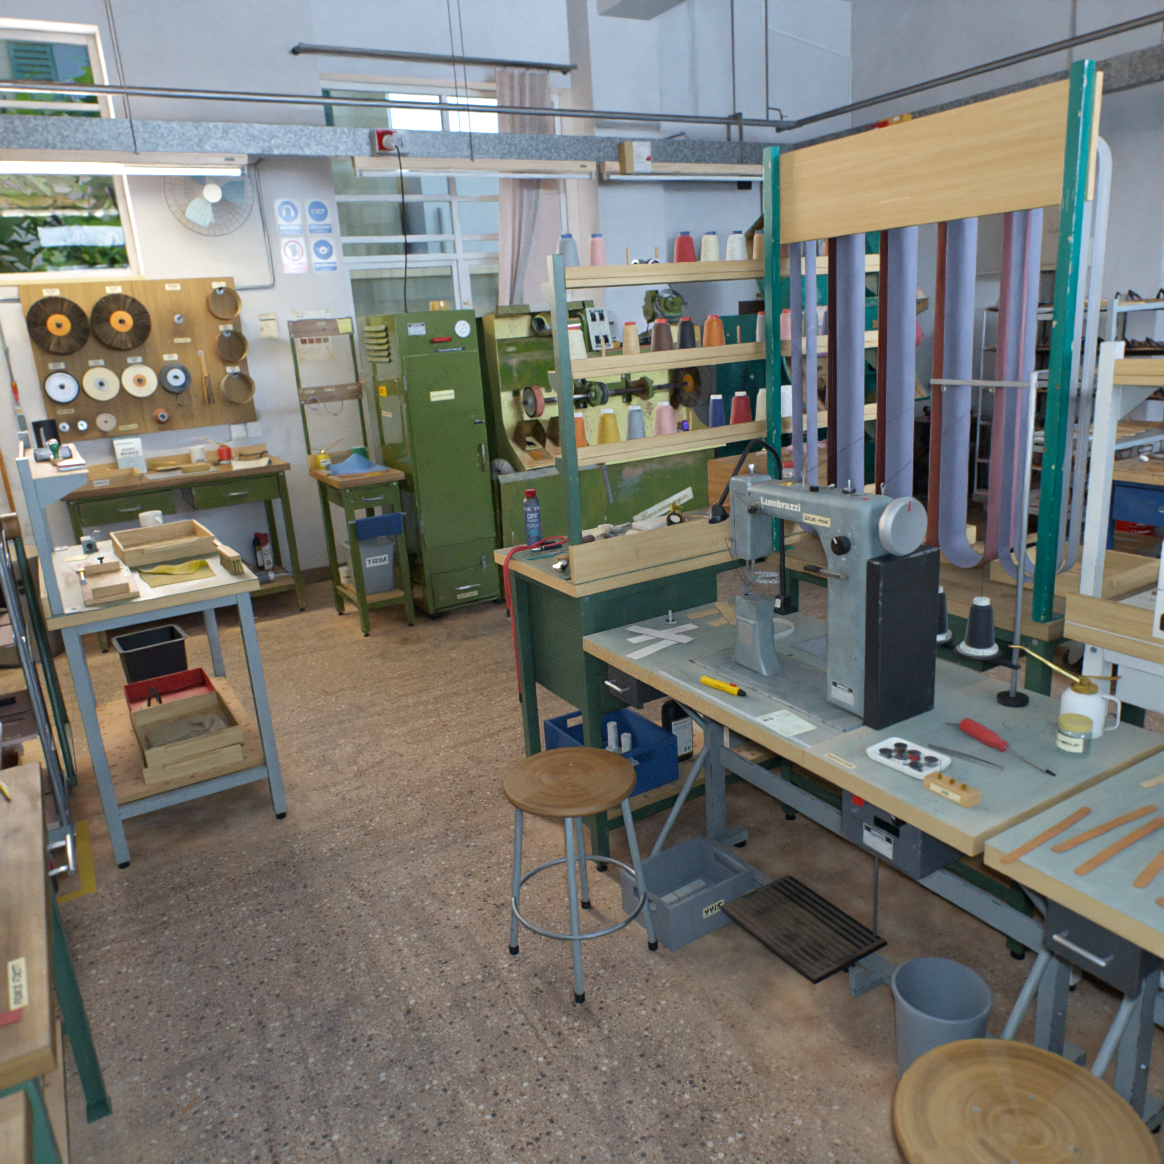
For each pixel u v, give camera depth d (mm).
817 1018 2103
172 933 2565
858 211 2202
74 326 4947
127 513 4868
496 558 2823
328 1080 2025
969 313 2139
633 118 5902
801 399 2591
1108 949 1280
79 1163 1861
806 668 2119
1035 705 1859
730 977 2250
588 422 5705
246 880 2791
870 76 7266
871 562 1717
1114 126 5763
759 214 7258
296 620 5286
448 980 2307
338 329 5007
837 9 7234
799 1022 2095
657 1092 1935
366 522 4723
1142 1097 1700
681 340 2527
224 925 2584
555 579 2504
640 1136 1834
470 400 4875
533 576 2620
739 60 6877
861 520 1733
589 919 2502
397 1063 2058
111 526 5370
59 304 4897
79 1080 2072
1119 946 1265
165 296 5227
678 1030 2096
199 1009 2266
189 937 2543
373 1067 2052
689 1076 1969
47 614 2615
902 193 2086
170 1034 2191
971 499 6839
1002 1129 1227
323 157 5025
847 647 1829
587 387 5444
